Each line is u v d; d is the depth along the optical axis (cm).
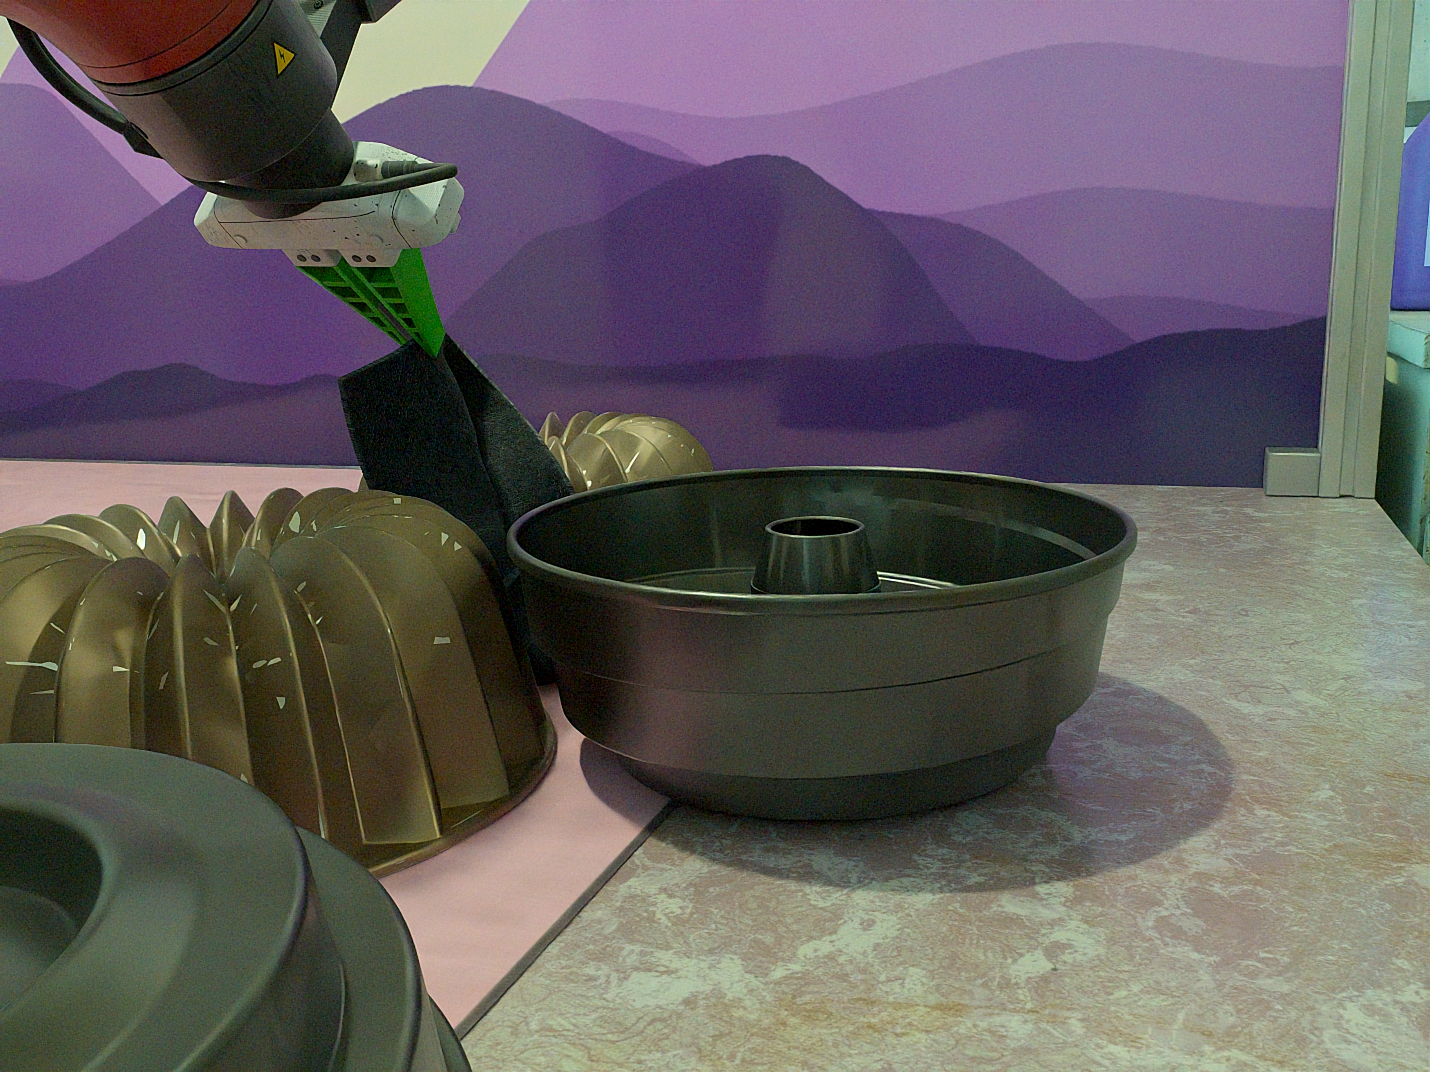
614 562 57.2
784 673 38.0
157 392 144.6
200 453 144.3
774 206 112.6
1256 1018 31.2
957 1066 29.8
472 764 44.8
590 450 69.1
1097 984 32.9
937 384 110.7
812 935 35.9
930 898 37.8
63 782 25.6
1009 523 56.0
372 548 44.6
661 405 121.2
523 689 48.4
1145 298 102.7
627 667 40.4
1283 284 98.7
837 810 41.7
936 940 35.4
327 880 25.7
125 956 18.7
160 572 42.8
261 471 134.6
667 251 117.4
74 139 140.9
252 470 135.6
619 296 120.3
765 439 117.9
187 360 141.9
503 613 51.2
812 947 35.3
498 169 122.1
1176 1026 31.0
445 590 44.3
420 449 62.7
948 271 108.2
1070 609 40.3
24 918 22.1
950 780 42.1
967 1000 32.4
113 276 143.2
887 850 41.0
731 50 110.9
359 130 126.9
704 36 111.6
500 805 44.4
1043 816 43.1
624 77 115.2
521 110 119.8
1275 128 96.5
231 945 19.4
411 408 62.2
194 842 22.9
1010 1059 30.0
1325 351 97.7
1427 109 146.8
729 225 114.6
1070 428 107.3
